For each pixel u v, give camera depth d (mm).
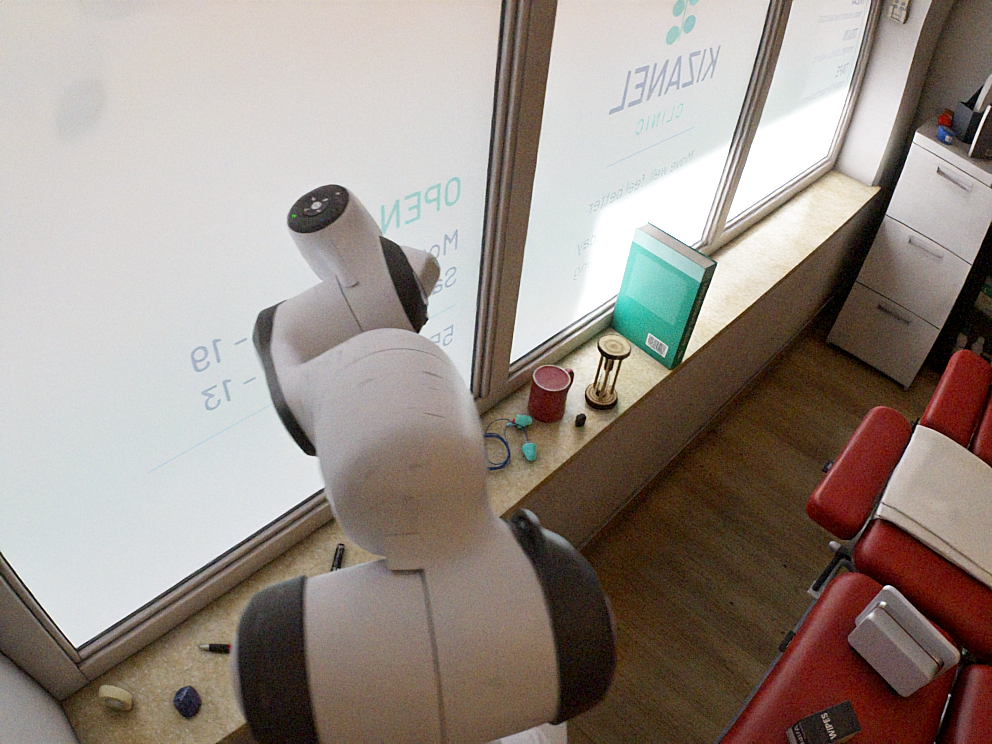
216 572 1050
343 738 321
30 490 721
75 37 517
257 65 686
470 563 361
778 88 1794
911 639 1049
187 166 689
